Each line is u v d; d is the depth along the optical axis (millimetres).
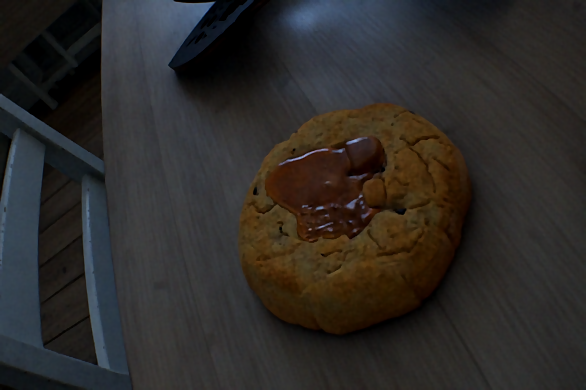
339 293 154
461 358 142
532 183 162
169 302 212
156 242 238
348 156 182
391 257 151
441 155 164
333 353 164
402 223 155
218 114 273
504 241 156
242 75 283
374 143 179
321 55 259
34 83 2237
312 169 187
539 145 168
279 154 200
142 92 333
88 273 500
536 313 137
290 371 167
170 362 193
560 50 186
